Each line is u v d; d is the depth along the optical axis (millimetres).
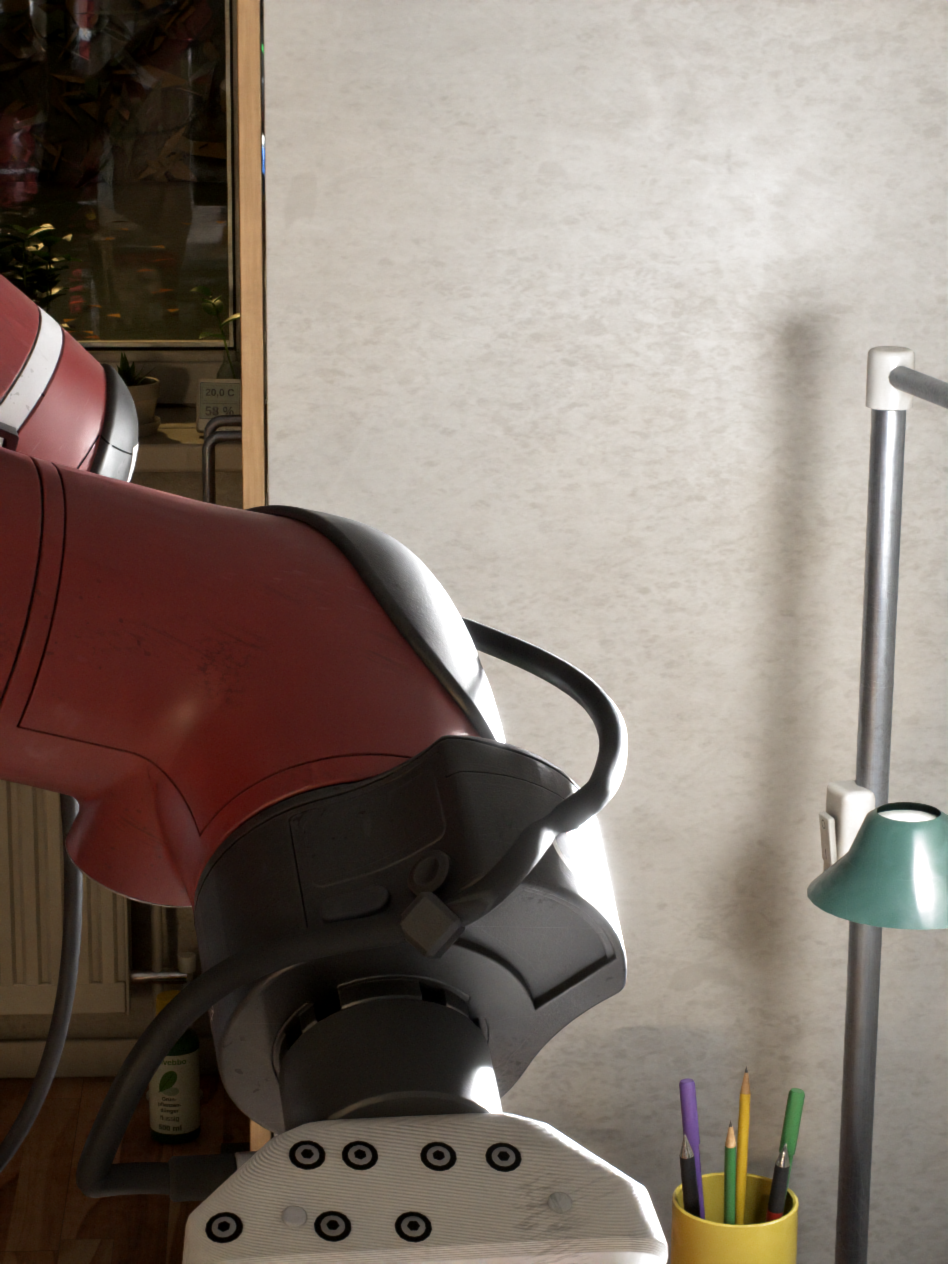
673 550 2100
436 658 769
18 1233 3572
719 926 2175
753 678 2129
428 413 2063
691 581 2107
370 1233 650
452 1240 651
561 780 723
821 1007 2197
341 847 710
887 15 2015
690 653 2121
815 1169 2231
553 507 2086
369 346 2048
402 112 2009
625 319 2056
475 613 2102
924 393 1800
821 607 2119
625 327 2057
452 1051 689
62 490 754
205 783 746
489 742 716
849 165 2039
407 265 2035
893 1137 2228
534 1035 723
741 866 2165
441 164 2019
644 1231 661
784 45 2015
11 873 3826
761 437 2084
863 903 1630
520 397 2064
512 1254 652
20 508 742
